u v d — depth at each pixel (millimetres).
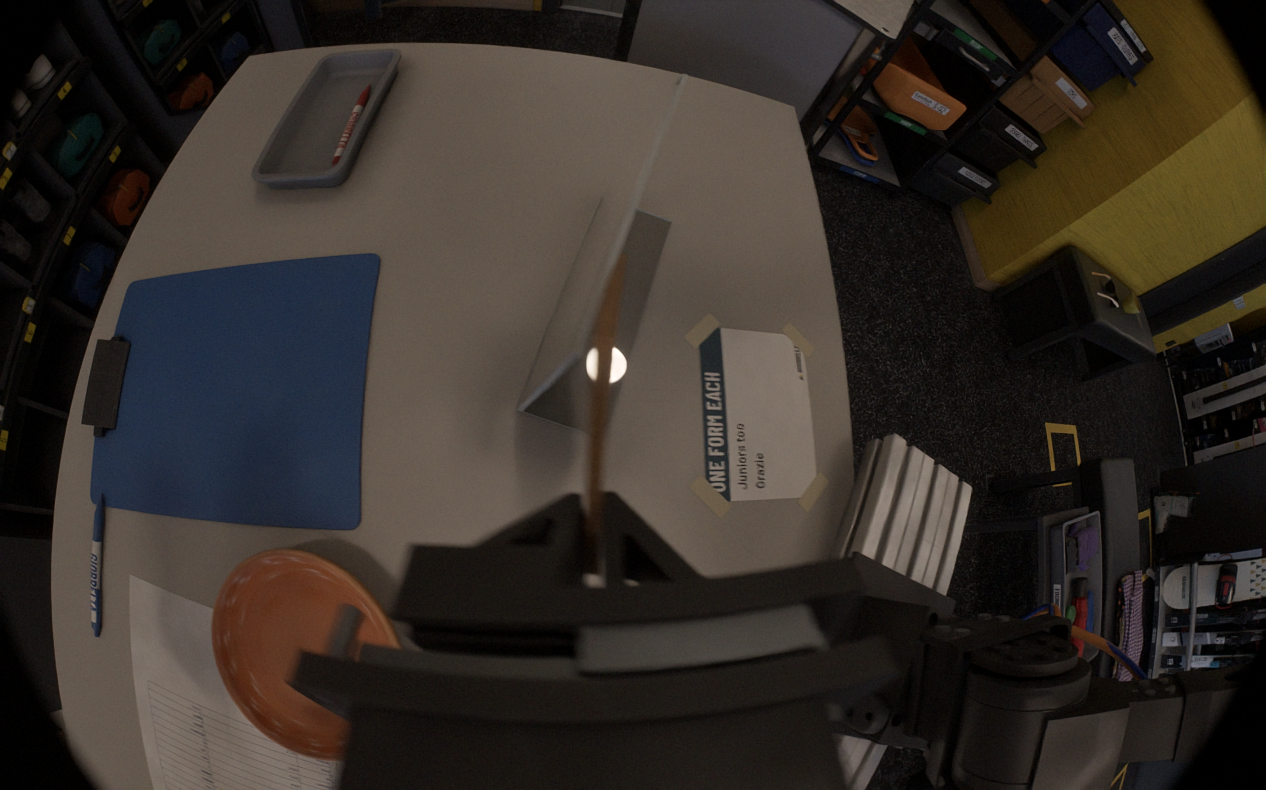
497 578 71
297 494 259
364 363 300
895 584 289
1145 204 866
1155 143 684
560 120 417
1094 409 1671
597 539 113
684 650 62
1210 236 814
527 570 73
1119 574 742
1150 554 1537
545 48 1494
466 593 68
